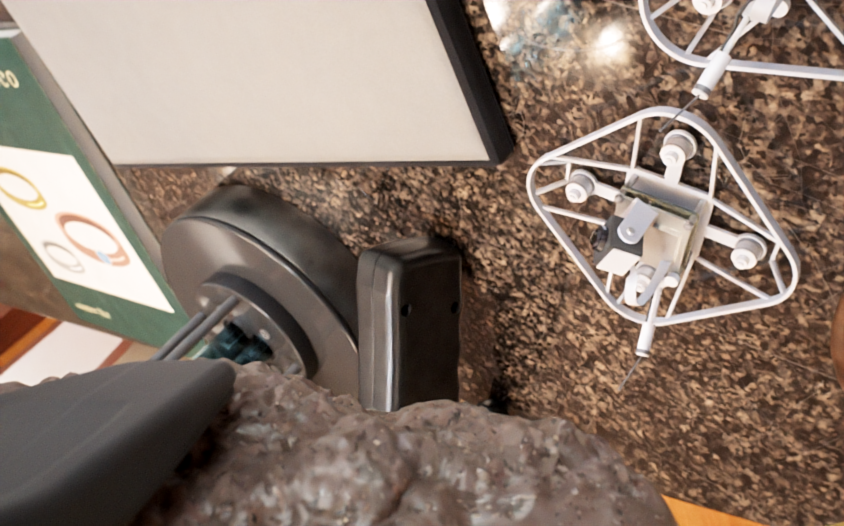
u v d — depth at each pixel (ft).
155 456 0.219
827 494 1.196
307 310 1.488
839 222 0.896
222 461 0.259
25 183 2.075
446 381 1.334
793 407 1.120
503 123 1.064
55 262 2.346
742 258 0.948
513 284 1.290
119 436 0.210
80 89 1.561
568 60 0.957
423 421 0.278
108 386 0.250
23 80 1.701
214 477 0.251
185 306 1.795
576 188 1.032
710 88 0.722
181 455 0.235
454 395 1.359
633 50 0.901
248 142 1.354
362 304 1.248
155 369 0.263
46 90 1.693
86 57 1.470
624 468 0.267
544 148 1.068
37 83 1.678
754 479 1.269
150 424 0.220
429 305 1.258
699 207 0.948
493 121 1.050
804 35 0.786
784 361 1.074
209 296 1.599
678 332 1.151
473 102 1.027
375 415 0.307
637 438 1.373
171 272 1.720
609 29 0.901
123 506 0.204
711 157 0.934
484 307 1.375
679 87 0.899
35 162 1.950
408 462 0.250
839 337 0.934
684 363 1.186
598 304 1.208
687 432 1.286
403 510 0.243
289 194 1.487
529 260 1.231
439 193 1.247
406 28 0.995
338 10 1.039
